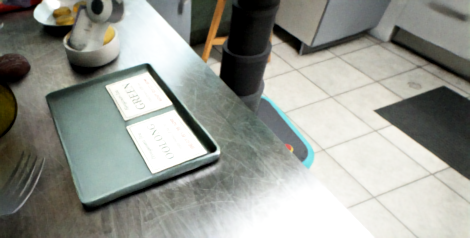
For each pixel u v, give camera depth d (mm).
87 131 335
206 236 248
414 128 1426
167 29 466
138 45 446
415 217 1159
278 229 245
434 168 1284
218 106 345
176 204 270
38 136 345
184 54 418
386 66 1731
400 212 1178
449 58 1641
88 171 299
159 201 274
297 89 1688
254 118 327
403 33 1812
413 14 1678
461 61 1597
